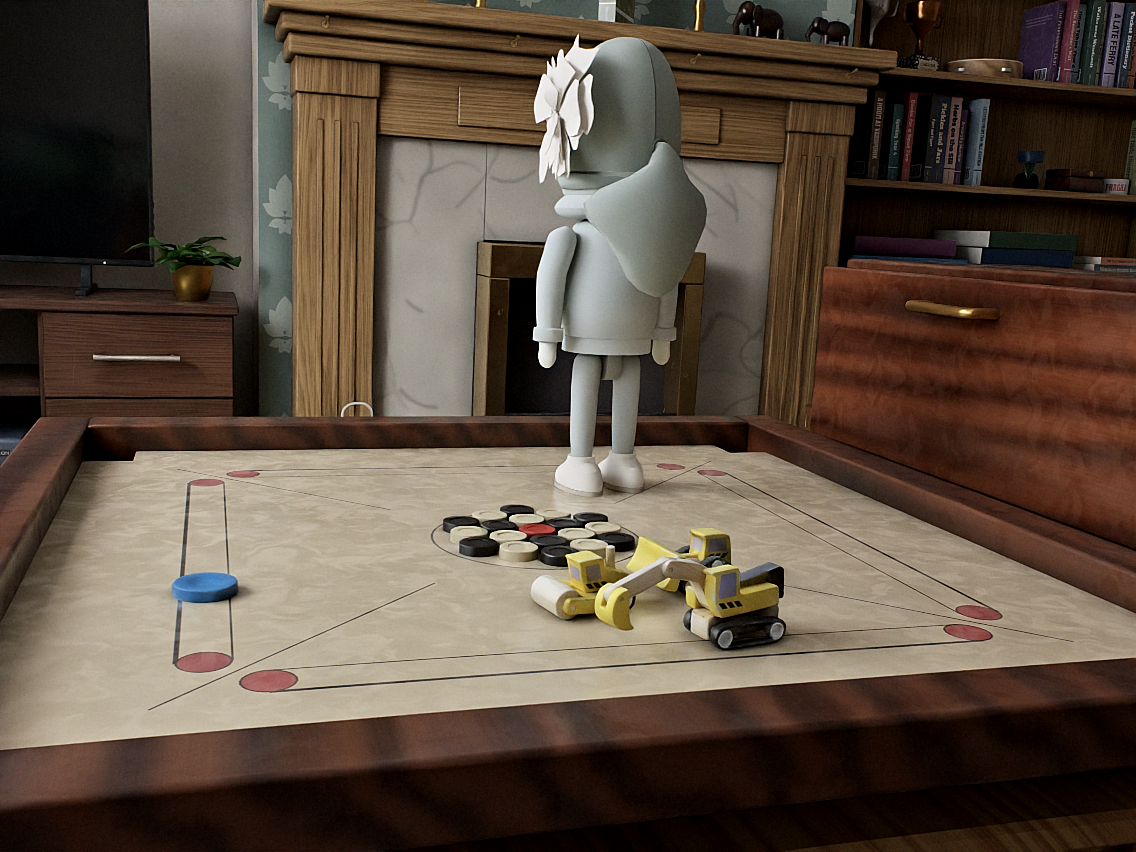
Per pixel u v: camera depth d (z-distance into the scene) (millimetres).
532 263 2394
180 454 1166
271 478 1080
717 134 2568
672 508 1040
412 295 2463
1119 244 3511
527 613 739
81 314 2260
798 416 2759
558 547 866
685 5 2640
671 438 1345
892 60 2575
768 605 705
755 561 884
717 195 2628
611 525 940
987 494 1071
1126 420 909
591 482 1067
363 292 2397
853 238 2995
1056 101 3304
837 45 2534
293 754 472
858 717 536
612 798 501
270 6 2183
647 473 1185
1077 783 679
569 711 527
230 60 2699
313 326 2379
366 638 682
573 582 753
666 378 2616
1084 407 952
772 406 2733
